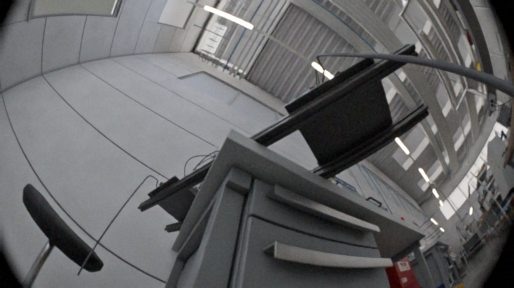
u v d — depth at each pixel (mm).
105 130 965
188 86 2428
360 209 360
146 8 1883
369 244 299
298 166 345
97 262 209
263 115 3250
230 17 2818
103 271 361
